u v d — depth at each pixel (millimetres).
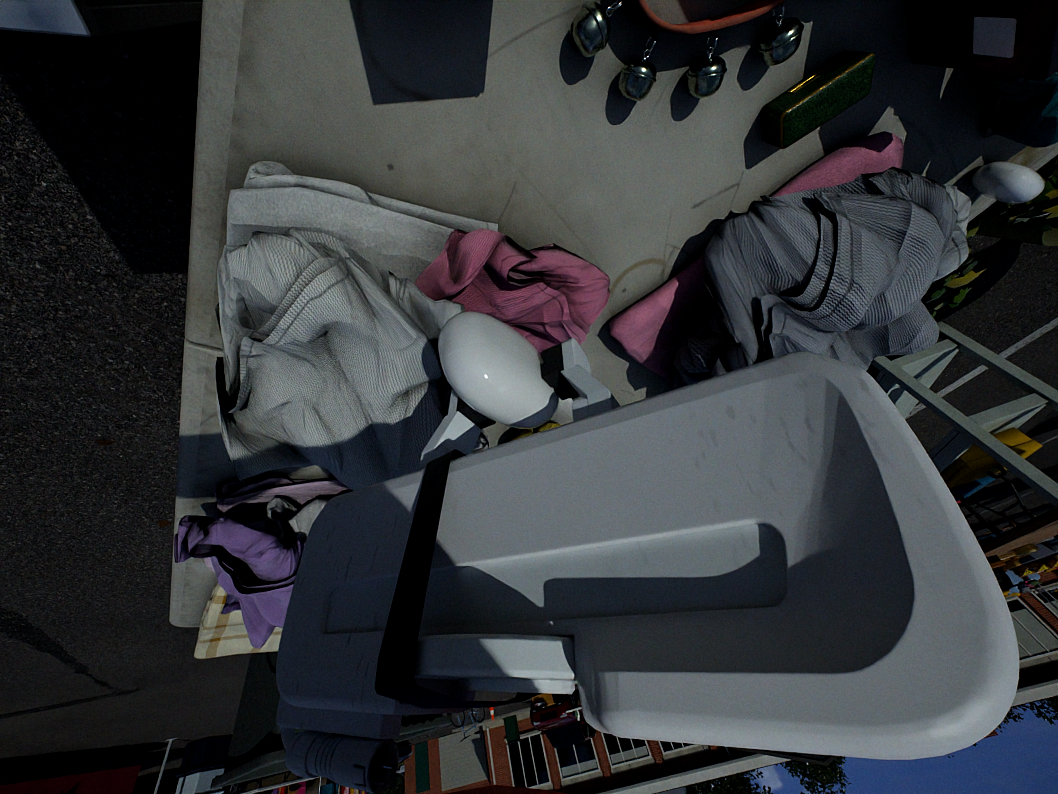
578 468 106
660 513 88
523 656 80
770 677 57
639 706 63
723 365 374
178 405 1165
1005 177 378
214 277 325
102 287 878
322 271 263
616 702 65
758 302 348
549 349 155
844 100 299
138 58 633
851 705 52
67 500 1369
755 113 319
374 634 115
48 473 1257
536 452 118
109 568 1755
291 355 299
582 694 77
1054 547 3512
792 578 69
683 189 355
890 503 63
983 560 55
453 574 114
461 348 136
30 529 1442
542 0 243
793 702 55
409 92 263
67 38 602
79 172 723
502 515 112
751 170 355
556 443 115
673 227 381
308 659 124
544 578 97
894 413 72
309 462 336
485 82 267
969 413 2559
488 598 103
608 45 266
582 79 278
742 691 58
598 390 127
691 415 96
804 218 322
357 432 314
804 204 339
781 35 264
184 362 382
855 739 50
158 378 1082
